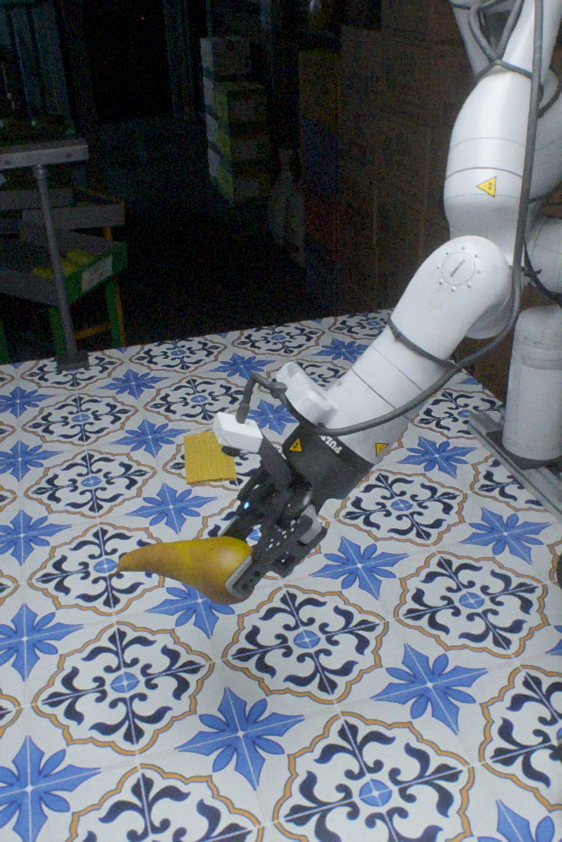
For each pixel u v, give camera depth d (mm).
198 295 4369
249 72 5891
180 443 1325
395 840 721
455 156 706
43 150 1398
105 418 1407
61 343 2775
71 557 1081
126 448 1317
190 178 6698
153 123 9012
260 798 762
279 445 1308
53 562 1073
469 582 1010
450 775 776
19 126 3986
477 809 744
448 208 711
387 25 2870
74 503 1189
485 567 1033
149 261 4892
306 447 708
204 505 1172
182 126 8786
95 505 1182
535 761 785
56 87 8726
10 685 892
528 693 857
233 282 4524
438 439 1306
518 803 748
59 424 1394
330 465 702
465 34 788
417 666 895
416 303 683
